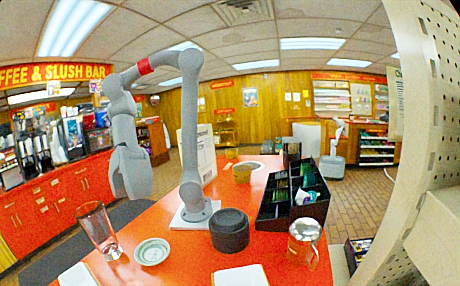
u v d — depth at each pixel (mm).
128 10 911
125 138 335
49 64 995
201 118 5581
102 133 2085
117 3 750
